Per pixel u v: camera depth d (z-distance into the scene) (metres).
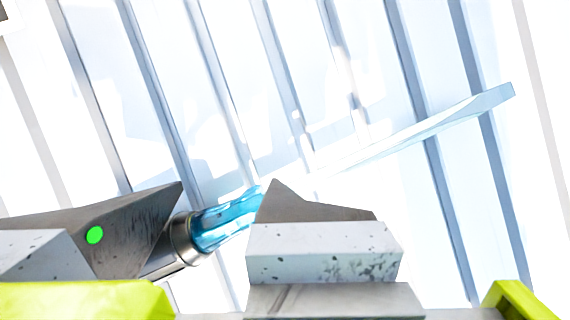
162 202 0.103
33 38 0.125
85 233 0.065
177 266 0.107
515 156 0.137
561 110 0.136
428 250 0.140
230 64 0.129
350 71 0.134
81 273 0.063
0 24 0.124
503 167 0.139
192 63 0.128
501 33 0.132
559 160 0.141
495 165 0.144
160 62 0.128
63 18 0.135
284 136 0.133
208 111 0.131
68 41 0.133
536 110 0.136
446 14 0.130
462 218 0.139
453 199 0.139
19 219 0.068
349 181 0.136
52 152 0.130
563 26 0.133
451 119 0.113
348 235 0.053
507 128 0.136
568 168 0.139
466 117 0.114
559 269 0.143
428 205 0.138
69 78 0.127
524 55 0.141
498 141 0.137
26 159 0.130
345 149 0.134
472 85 0.141
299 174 0.135
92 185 0.132
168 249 0.103
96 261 0.068
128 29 0.131
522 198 0.139
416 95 0.140
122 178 0.139
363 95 0.132
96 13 0.125
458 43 0.141
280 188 0.096
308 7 0.128
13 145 0.129
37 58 0.126
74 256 0.061
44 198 0.131
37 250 0.053
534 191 0.139
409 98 0.133
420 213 0.138
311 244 0.051
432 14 0.130
